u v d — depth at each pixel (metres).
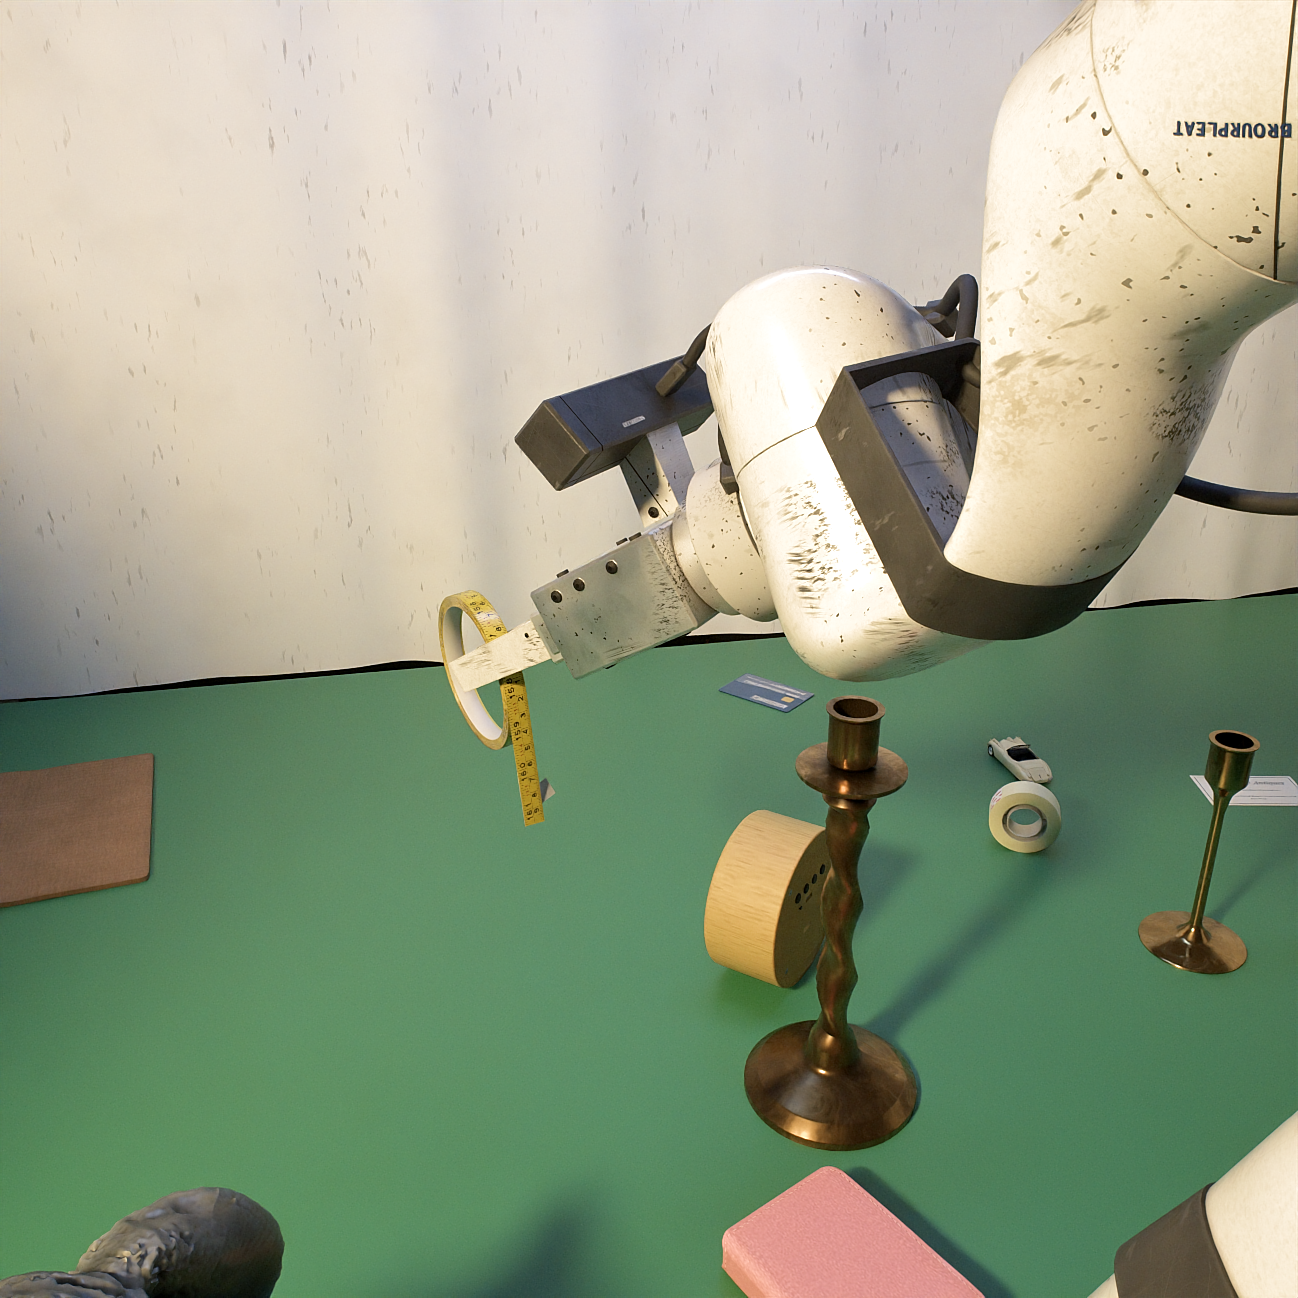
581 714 1.196
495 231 1.161
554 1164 0.676
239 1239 0.437
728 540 0.494
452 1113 0.711
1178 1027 0.776
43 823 1.003
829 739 0.634
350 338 1.176
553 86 1.119
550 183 1.152
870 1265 0.586
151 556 1.214
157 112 1.064
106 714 1.201
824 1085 0.702
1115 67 0.242
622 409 0.518
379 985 0.818
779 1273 0.582
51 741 1.148
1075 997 0.803
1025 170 0.266
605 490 1.277
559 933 0.870
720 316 0.405
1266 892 0.912
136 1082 0.736
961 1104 0.716
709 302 1.233
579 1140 0.692
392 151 1.112
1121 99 0.241
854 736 0.622
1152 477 0.306
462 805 1.036
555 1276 0.610
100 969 0.835
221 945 0.859
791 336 0.386
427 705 1.216
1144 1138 0.691
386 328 1.178
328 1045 0.765
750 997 0.805
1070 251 0.264
